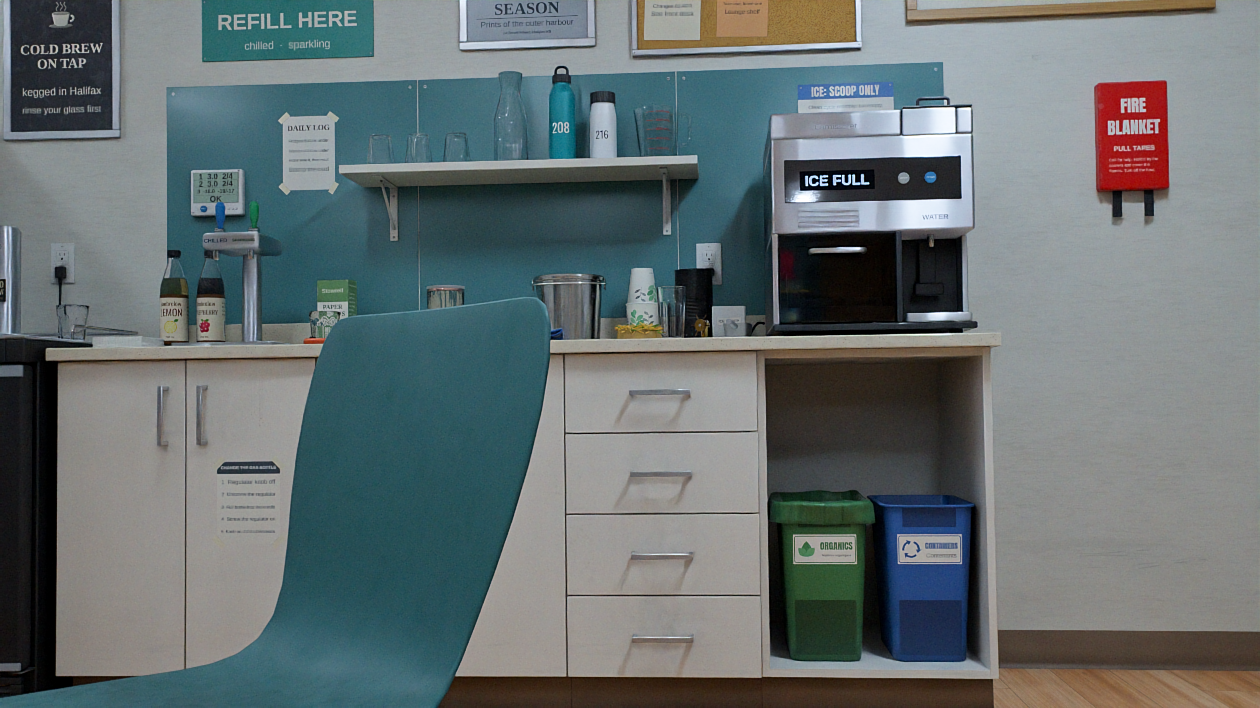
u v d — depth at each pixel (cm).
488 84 348.3
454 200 347.9
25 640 283.6
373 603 117.0
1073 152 335.0
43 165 358.0
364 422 126.4
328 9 352.5
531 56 347.7
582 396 282.0
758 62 342.6
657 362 280.9
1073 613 330.9
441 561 110.9
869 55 340.2
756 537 277.8
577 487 281.4
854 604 284.6
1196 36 333.5
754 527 278.0
